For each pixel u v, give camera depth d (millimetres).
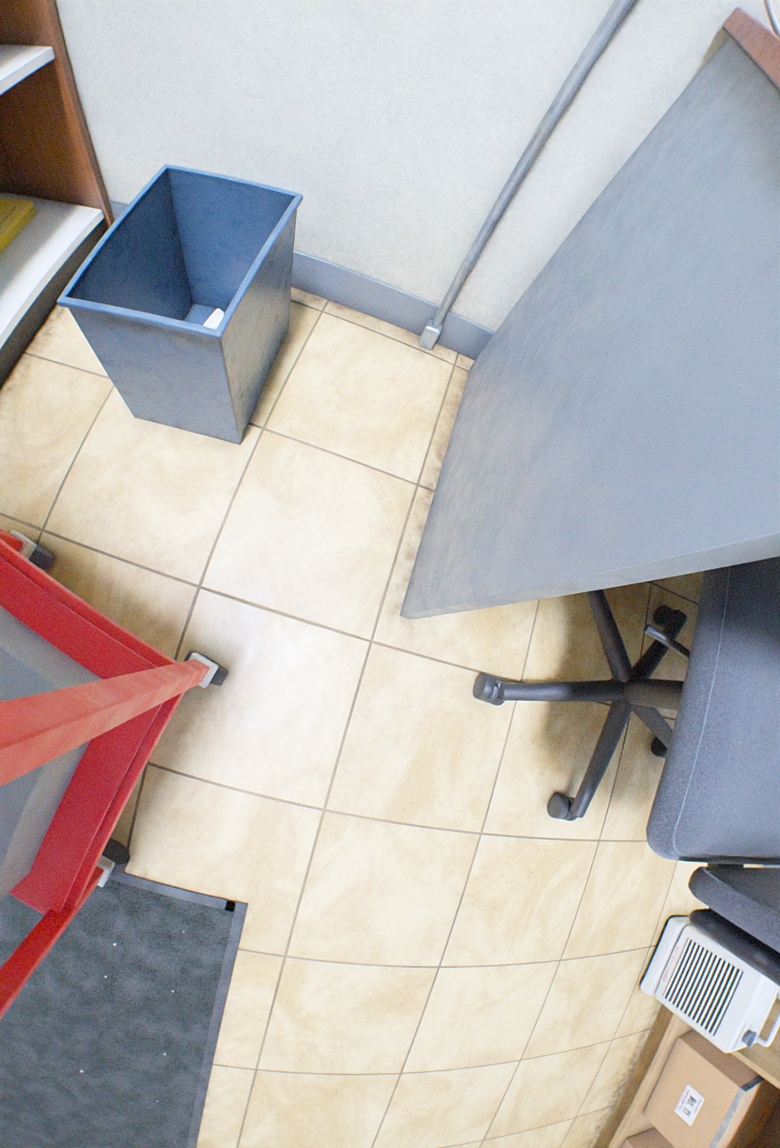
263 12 286
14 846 275
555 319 472
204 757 610
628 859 820
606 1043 730
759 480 162
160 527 642
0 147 417
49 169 481
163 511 647
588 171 434
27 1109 335
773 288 167
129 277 467
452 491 676
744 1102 479
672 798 343
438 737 734
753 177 185
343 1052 568
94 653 404
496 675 786
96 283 403
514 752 774
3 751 116
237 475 695
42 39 260
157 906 533
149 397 573
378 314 813
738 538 167
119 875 525
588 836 797
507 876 730
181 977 516
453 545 578
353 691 702
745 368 181
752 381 175
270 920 590
